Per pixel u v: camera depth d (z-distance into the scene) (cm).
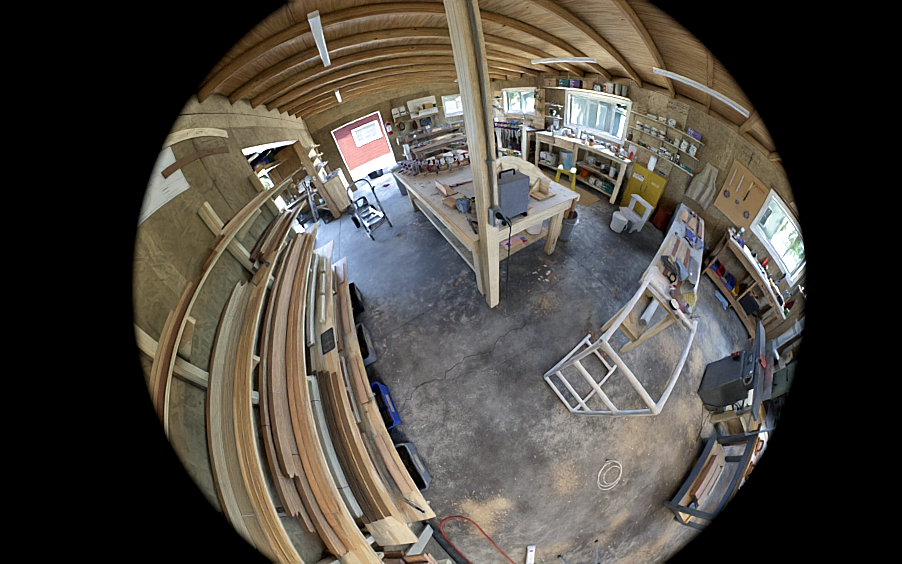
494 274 136.6
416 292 198.5
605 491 60.2
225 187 42.2
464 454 104.0
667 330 124.6
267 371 49.2
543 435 104.6
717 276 117.2
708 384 64.3
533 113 322.3
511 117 375.6
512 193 104.9
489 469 94.6
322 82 101.6
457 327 168.7
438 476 93.5
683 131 82.2
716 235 114.6
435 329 170.2
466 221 129.1
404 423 121.6
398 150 450.2
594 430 96.8
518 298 177.9
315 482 28.0
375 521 35.0
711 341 93.6
